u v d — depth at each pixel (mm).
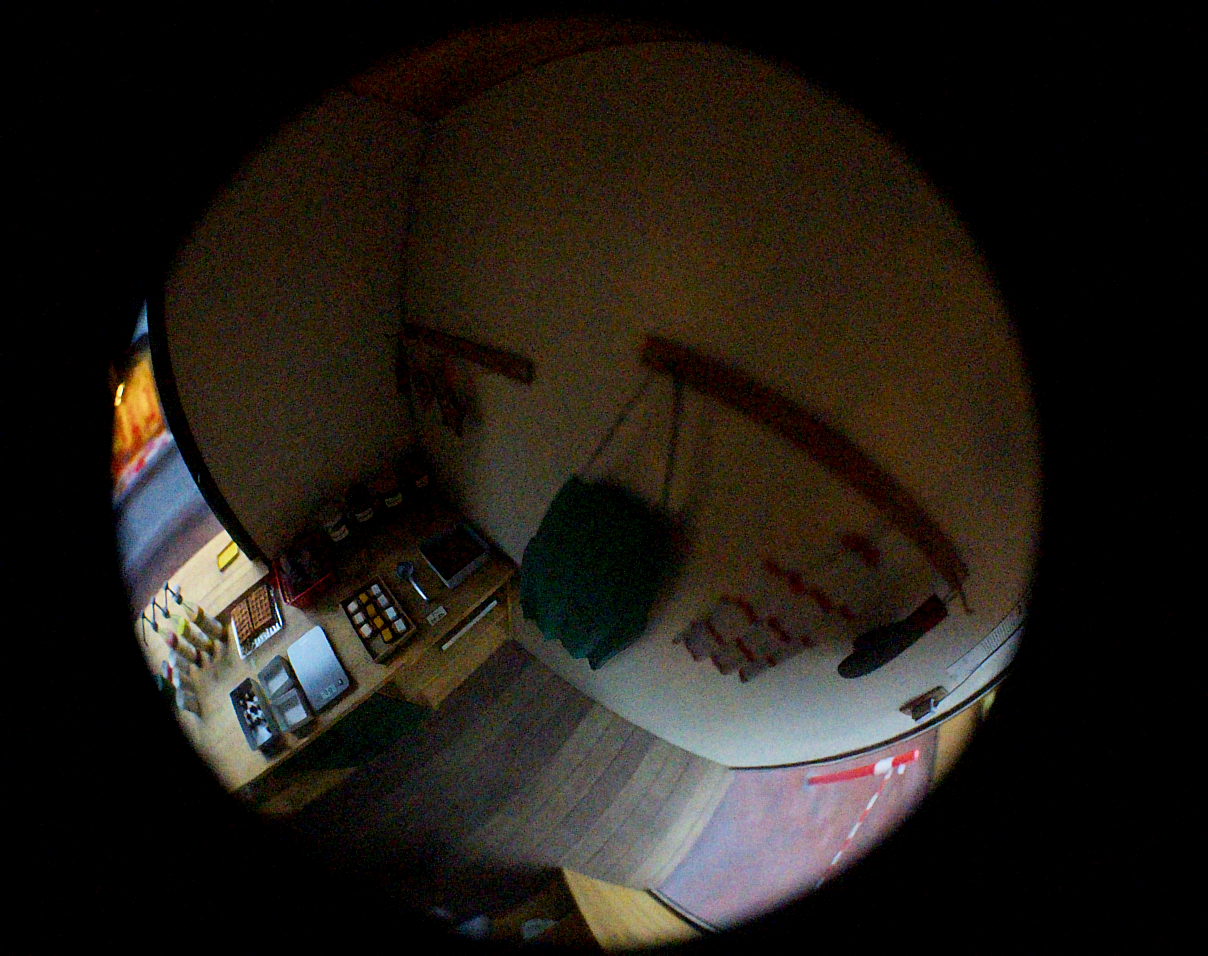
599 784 814
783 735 476
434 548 792
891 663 203
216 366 175
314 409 513
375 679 452
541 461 534
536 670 1299
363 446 723
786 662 379
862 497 215
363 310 498
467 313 466
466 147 237
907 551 177
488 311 434
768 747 555
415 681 745
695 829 525
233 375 236
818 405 220
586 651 771
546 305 365
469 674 1172
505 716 1054
